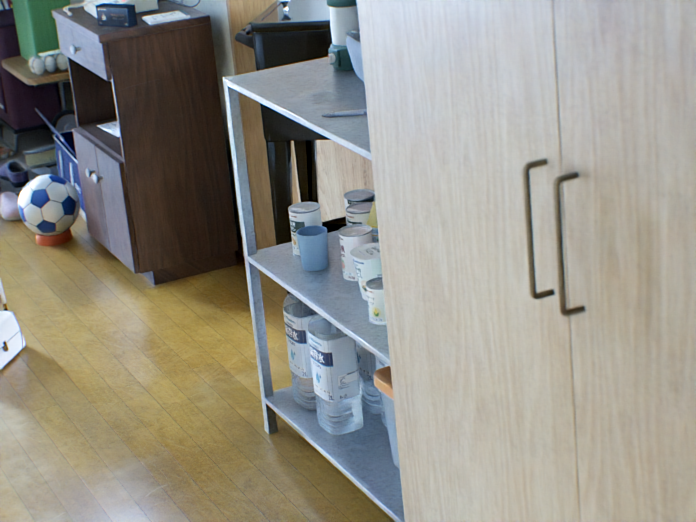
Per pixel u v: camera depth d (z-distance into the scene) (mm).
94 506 3990
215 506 3933
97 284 5393
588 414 2521
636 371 2367
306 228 3985
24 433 4404
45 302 5286
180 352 4809
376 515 3820
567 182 2423
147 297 5242
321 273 3940
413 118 2840
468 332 2833
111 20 5117
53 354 4885
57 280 5463
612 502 2515
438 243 2862
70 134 6249
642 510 2439
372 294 3601
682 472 2317
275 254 4091
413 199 2913
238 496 3968
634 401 2391
